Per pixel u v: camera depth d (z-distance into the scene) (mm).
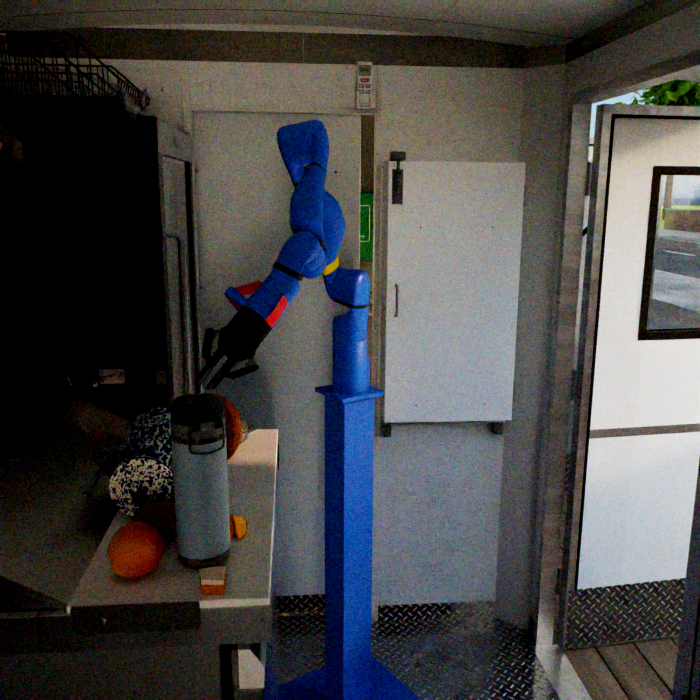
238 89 2215
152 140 1582
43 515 1152
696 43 1487
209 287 2393
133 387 1695
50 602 990
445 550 2612
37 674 999
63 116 1556
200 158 2303
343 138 2330
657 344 2291
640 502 2405
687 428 2378
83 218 1604
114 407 1701
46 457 1323
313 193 1515
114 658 1004
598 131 2123
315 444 2543
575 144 2151
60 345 1659
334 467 1977
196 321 2207
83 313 1648
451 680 2331
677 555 2480
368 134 3873
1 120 1546
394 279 2260
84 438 1470
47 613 983
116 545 1020
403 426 2496
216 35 2175
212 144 2298
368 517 2017
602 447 2332
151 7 1959
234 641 1010
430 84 2262
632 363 2288
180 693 1025
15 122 1550
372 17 2061
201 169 2311
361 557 2029
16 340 1648
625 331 2259
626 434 2337
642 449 2363
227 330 1397
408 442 2510
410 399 2349
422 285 2272
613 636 2497
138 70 2178
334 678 2116
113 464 1278
